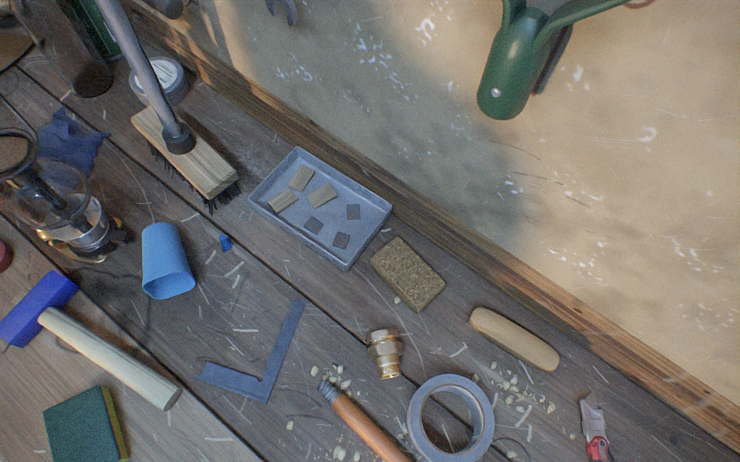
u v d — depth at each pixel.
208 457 0.600
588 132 0.395
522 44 0.321
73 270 0.706
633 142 0.375
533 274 0.641
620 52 0.330
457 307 0.707
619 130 0.375
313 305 0.698
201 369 0.649
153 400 0.600
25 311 0.636
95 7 0.813
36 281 0.695
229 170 0.711
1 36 0.904
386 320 0.693
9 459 0.589
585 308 0.620
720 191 0.357
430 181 0.606
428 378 0.658
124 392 0.631
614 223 0.451
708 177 0.355
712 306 0.447
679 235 0.412
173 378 0.642
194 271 0.713
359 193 0.782
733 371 0.495
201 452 0.602
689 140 0.344
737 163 0.333
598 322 0.624
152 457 0.597
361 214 0.770
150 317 0.679
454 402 0.644
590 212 0.461
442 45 0.429
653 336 0.540
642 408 0.652
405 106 0.528
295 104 0.689
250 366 0.654
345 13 0.481
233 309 0.690
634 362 0.637
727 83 0.300
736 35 0.278
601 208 0.448
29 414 0.613
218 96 0.874
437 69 0.455
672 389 0.625
